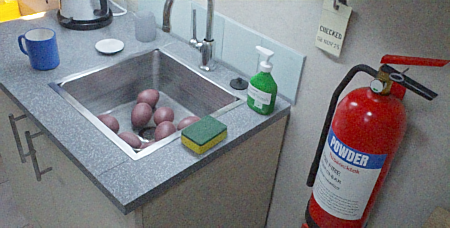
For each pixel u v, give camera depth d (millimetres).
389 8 858
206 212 1067
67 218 1237
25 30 1321
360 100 829
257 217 1341
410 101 903
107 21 1391
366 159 844
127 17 1466
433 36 818
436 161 914
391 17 862
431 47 828
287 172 1273
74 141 928
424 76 861
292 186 1282
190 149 942
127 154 908
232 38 1206
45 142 1094
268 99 1040
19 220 1812
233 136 993
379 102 819
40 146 1146
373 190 905
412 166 961
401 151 966
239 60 1221
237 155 1044
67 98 1050
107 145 928
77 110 1016
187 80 1250
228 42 1224
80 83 1146
